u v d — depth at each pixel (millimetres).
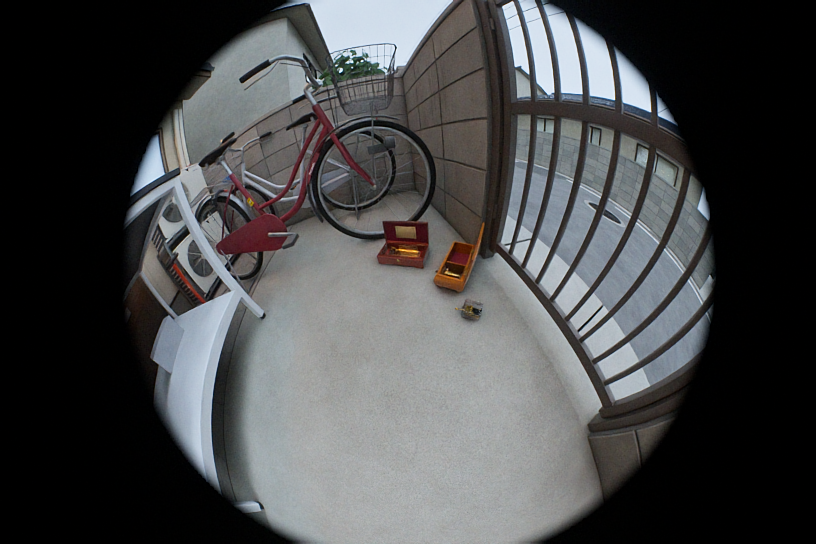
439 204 1087
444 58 324
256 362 427
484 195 580
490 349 459
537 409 287
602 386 185
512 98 265
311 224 1340
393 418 338
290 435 252
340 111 910
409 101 909
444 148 736
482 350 461
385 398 382
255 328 554
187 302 503
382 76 759
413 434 302
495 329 505
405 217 1153
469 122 460
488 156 469
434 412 345
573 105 126
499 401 338
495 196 545
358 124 525
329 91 738
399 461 242
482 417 314
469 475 191
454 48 241
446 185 879
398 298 645
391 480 194
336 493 132
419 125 926
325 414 333
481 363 431
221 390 269
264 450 167
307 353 484
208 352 214
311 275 800
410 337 523
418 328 544
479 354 453
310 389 388
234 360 407
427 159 727
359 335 539
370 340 523
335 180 1043
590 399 232
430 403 365
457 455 244
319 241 1064
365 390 400
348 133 545
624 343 152
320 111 422
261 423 246
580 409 227
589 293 269
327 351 494
